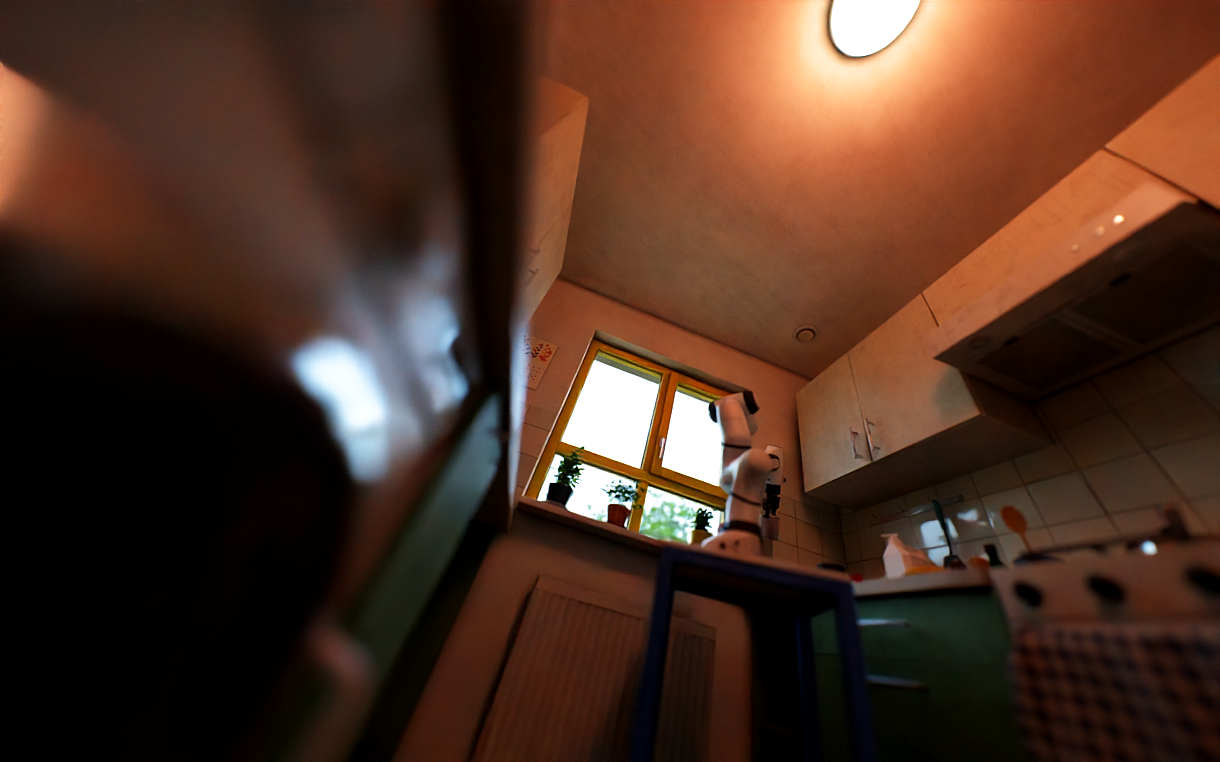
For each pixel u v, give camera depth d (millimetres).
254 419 156
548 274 1683
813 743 909
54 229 77
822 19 1243
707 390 2304
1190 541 602
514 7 220
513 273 384
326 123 171
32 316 81
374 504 363
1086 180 1124
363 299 240
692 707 1205
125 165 97
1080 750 524
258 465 179
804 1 1221
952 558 1325
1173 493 937
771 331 2335
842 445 1719
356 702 259
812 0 1215
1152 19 1099
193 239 104
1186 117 949
